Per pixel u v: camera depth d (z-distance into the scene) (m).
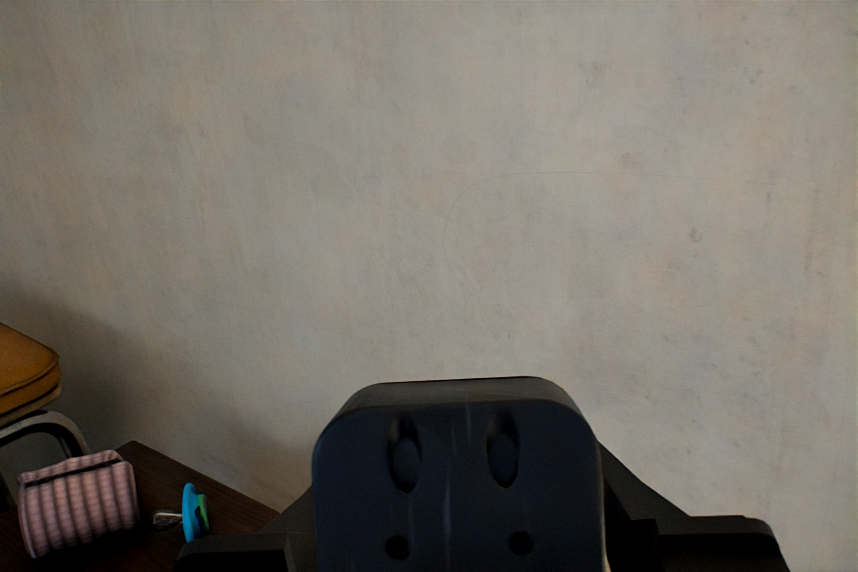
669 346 0.507
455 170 0.555
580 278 0.527
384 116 0.575
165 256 0.812
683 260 0.480
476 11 0.500
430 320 0.624
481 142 0.534
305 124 0.625
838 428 0.463
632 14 0.444
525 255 0.547
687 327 0.495
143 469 0.757
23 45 0.819
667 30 0.436
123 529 0.667
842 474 0.472
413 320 0.635
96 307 0.937
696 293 0.483
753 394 0.486
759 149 0.431
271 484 0.855
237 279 0.754
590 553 0.136
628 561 0.241
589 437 0.135
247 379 0.807
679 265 0.483
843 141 0.407
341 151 0.613
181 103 0.705
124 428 1.012
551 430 0.135
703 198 0.459
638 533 0.228
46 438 1.174
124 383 0.967
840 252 0.427
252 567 0.214
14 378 0.768
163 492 0.724
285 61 0.612
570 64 0.476
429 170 0.569
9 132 0.902
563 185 0.509
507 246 0.553
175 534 0.673
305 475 0.810
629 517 0.234
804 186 0.425
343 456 0.136
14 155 0.915
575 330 0.545
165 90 0.712
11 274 1.037
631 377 0.533
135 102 0.744
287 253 0.696
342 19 0.565
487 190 0.545
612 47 0.458
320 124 0.615
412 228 0.599
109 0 0.710
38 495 0.639
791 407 0.475
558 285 0.540
